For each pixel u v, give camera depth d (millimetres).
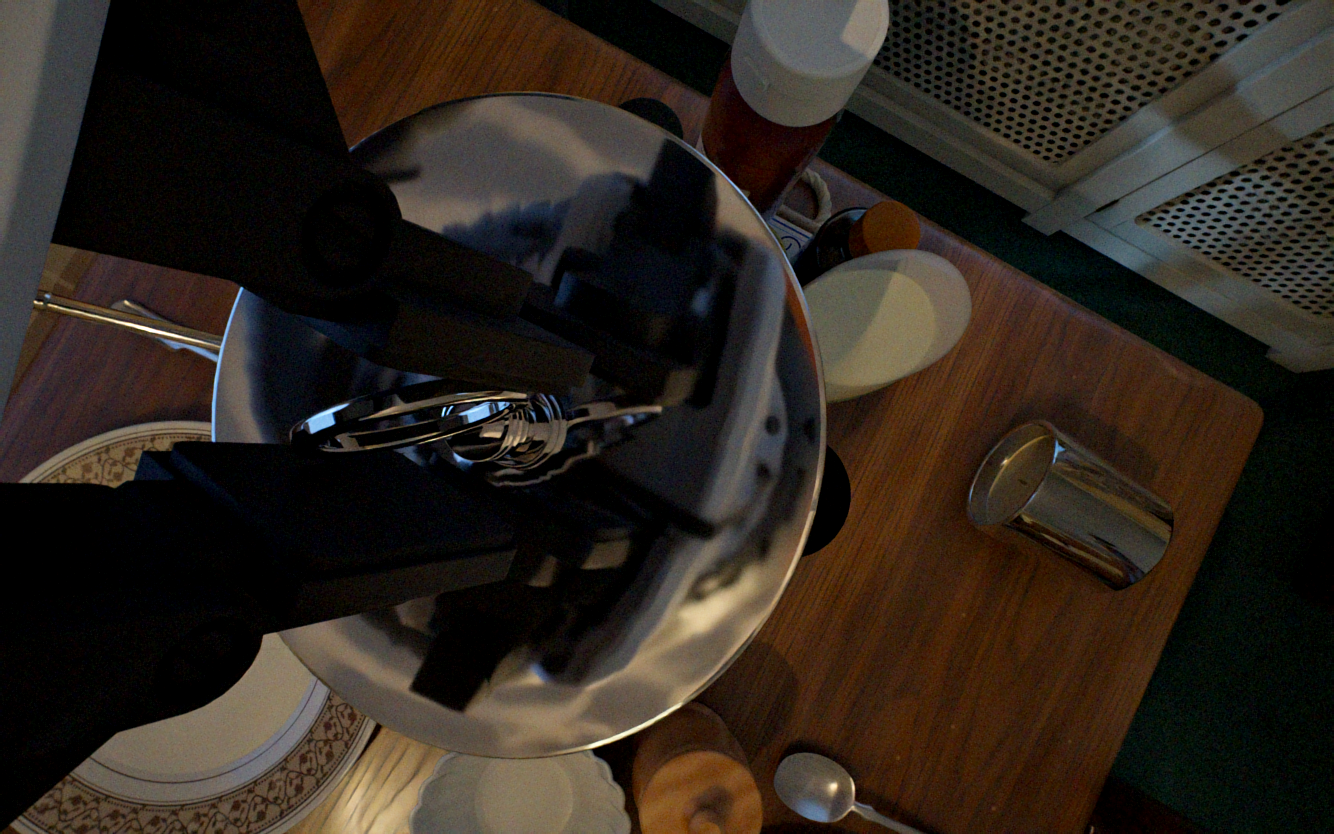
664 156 117
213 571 75
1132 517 431
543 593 124
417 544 90
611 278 121
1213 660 1296
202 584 73
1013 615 501
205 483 85
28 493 75
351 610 83
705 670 115
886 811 488
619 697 118
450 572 96
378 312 71
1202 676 1293
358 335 73
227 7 54
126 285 472
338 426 85
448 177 126
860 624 493
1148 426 515
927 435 503
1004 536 451
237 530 80
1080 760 499
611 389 123
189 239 54
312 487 93
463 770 444
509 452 122
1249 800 1287
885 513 498
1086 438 511
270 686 457
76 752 71
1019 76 1050
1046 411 510
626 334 121
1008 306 512
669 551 118
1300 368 1313
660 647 117
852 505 497
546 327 126
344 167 62
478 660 125
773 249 113
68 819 435
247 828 440
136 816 440
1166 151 1006
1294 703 1302
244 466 91
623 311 121
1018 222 1314
